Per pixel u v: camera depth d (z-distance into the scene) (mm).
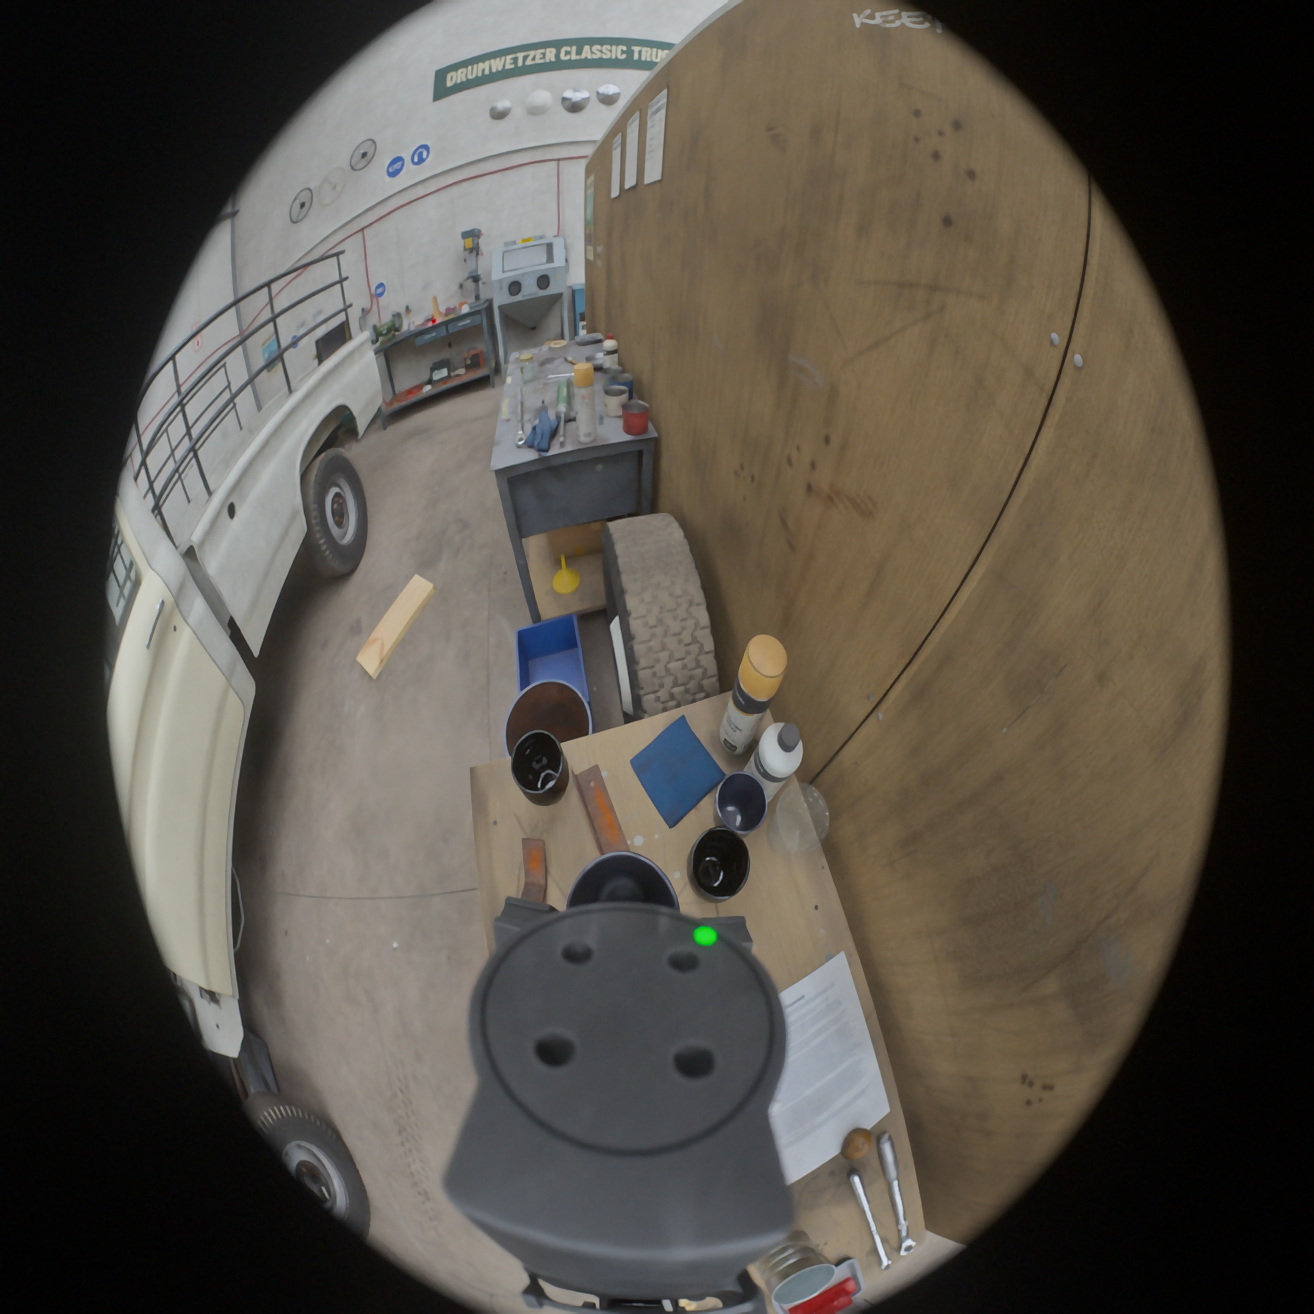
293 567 1948
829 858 595
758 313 503
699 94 348
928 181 136
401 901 1026
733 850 526
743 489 711
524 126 1752
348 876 1003
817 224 306
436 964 934
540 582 1689
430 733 1429
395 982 839
